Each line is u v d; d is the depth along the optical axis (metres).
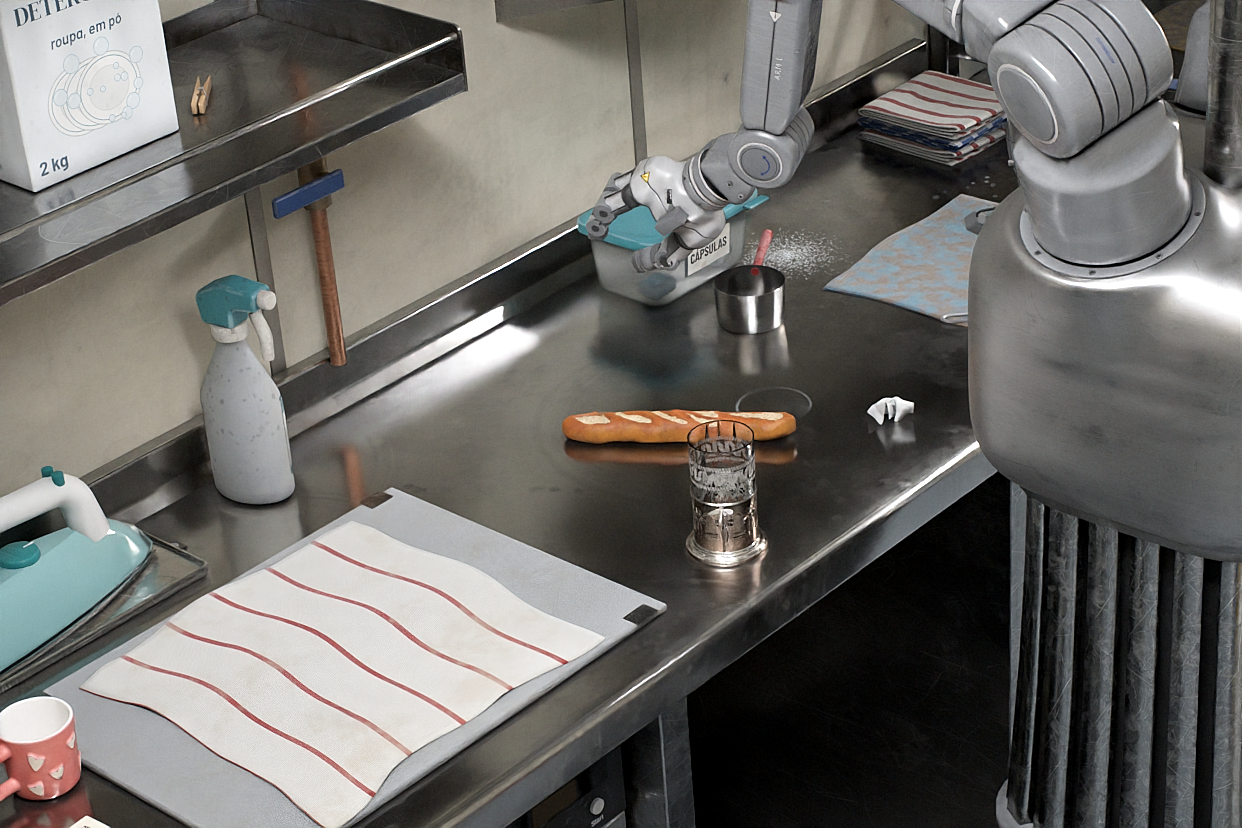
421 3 2.881
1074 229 2.194
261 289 2.636
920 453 2.743
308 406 2.893
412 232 2.973
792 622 3.215
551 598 2.537
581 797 2.517
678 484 2.723
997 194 3.283
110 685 2.454
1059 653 2.493
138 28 2.371
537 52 3.044
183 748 2.365
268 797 2.293
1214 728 2.419
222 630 2.526
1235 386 2.185
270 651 2.490
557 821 2.500
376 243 2.935
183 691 2.440
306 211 2.840
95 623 2.565
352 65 2.556
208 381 2.705
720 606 2.519
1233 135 2.261
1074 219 2.184
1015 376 2.328
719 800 3.463
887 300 3.048
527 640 2.476
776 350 2.965
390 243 2.952
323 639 2.501
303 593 2.574
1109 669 2.457
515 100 3.039
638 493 2.713
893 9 3.549
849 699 3.203
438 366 2.988
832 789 3.296
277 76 2.545
